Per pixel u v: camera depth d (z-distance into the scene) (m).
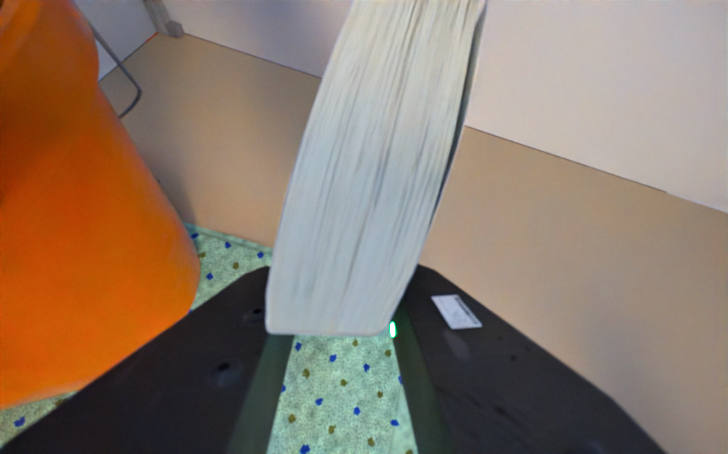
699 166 0.466
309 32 0.448
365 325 0.066
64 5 0.117
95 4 0.395
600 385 0.347
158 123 0.414
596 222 0.464
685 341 0.393
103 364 0.214
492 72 0.426
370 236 0.072
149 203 0.197
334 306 0.067
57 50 0.106
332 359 0.301
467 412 0.051
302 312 0.066
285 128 0.448
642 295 0.415
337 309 0.067
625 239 0.458
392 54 0.087
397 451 0.282
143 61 0.463
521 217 0.444
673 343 0.389
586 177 0.508
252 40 0.486
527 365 0.062
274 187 0.398
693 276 0.447
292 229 0.071
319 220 0.072
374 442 0.282
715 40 0.330
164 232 0.221
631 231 0.468
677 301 0.421
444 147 0.079
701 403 0.357
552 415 0.051
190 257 0.285
